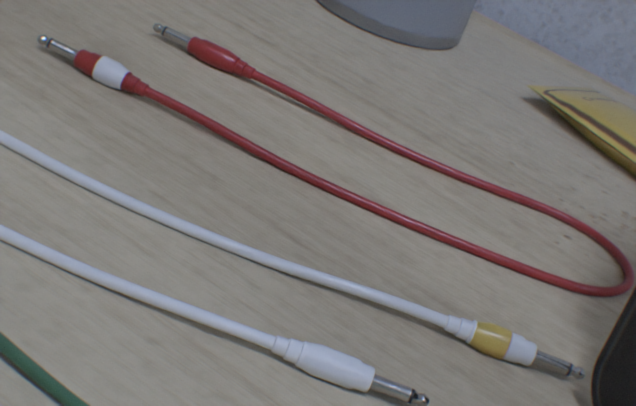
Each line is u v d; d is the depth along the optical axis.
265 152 0.404
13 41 0.418
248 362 0.310
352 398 0.312
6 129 0.367
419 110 0.489
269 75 0.467
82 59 0.412
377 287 0.362
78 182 0.352
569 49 0.626
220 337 0.315
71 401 0.271
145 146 0.387
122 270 0.325
